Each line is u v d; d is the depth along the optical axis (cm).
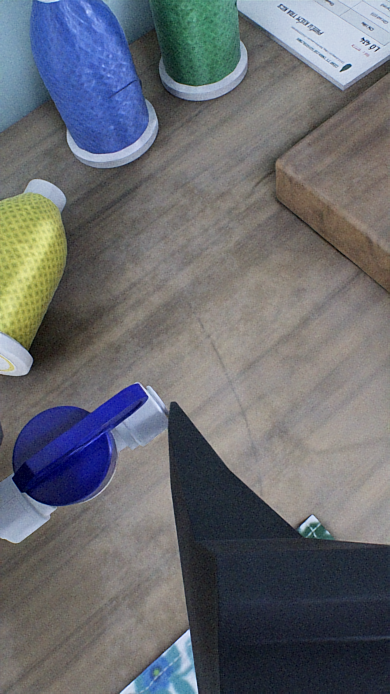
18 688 21.6
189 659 21.0
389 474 22.8
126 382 26.5
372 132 26.3
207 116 33.2
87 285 29.3
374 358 25.1
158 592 22.3
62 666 21.7
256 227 29.2
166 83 34.0
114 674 21.3
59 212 28.5
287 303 27.0
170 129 33.3
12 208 25.6
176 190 31.1
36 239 25.4
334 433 23.9
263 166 30.9
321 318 26.4
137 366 26.8
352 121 26.8
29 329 25.2
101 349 27.5
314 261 27.8
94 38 25.6
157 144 32.9
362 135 26.4
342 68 32.6
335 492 22.9
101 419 9.7
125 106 29.5
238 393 25.4
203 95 33.4
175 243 29.6
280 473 23.6
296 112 32.2
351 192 25.0
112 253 30.0
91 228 30.9
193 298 27.9
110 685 21.1
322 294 26.9
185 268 28.8
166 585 22.4
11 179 33.6
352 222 24.5
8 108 35.3
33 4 25.0
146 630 21.8
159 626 21.8
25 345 25.2
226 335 26.8
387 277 25.2
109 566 23.0
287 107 32.5
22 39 32.5
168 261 29.2
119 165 32.5
